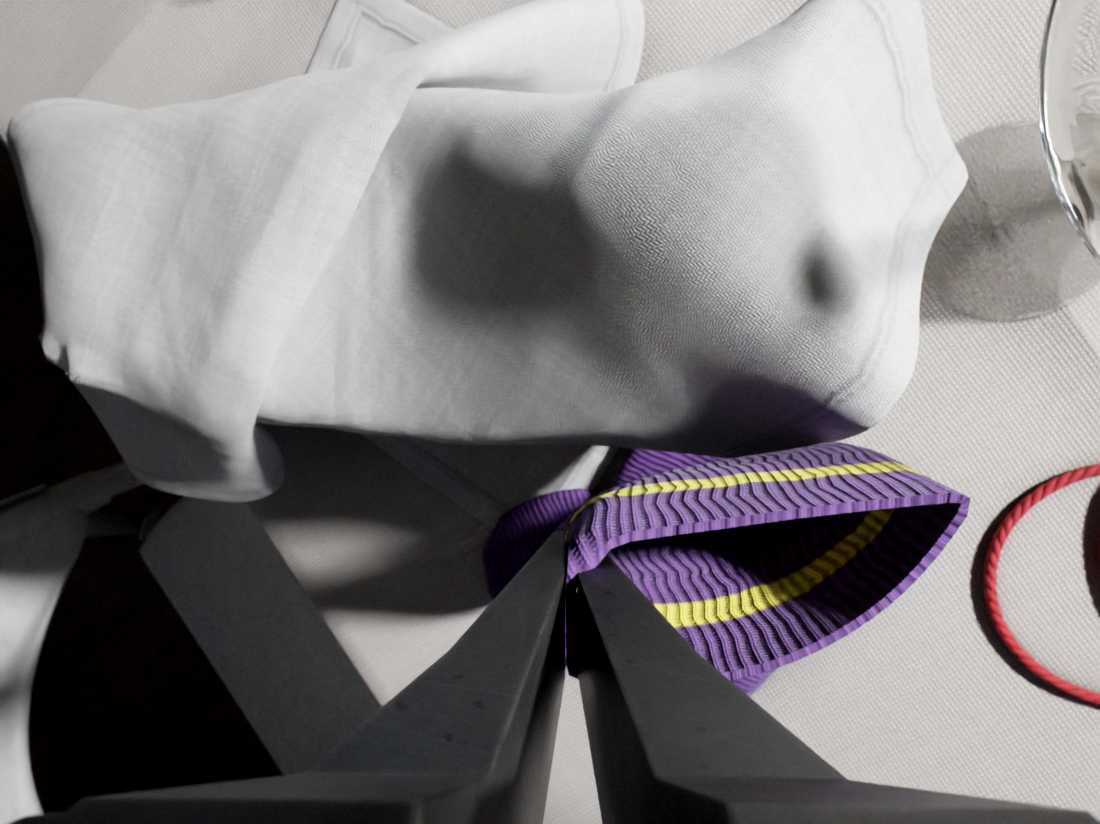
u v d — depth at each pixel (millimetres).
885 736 279
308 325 219
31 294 1294
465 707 79
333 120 199
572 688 310
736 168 149
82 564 1340
